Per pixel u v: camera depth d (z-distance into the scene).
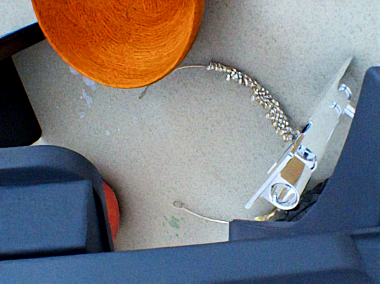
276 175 0.233
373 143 0.061
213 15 0.358
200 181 0.425
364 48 0.324
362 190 0.065
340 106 0.302
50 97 0.455
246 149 0.394
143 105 0.416
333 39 0.330
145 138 0.430
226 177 0.413
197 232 0.451
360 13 0.316
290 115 0.366
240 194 0.414
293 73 0.352
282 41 0.345
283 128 0.357
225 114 0.388
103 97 0.430
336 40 0.330
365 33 0.320
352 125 0.066
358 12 0.316
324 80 0.345
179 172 0.431
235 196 0.417
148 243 0.483
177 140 0.417
